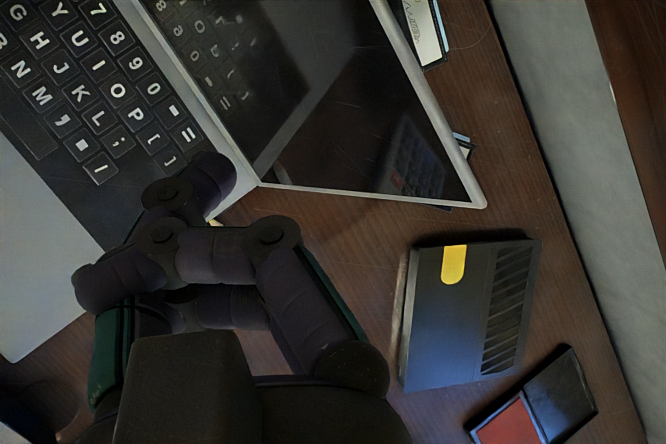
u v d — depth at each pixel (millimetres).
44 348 562
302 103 451
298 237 143
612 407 866
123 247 156
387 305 686
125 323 141
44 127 501
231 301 155
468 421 774
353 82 403
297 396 114
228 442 88
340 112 431
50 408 578
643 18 88
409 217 667
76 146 512
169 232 148
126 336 138
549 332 785
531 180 714
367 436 112
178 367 95
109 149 522
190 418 89
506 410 773
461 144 663
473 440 769
